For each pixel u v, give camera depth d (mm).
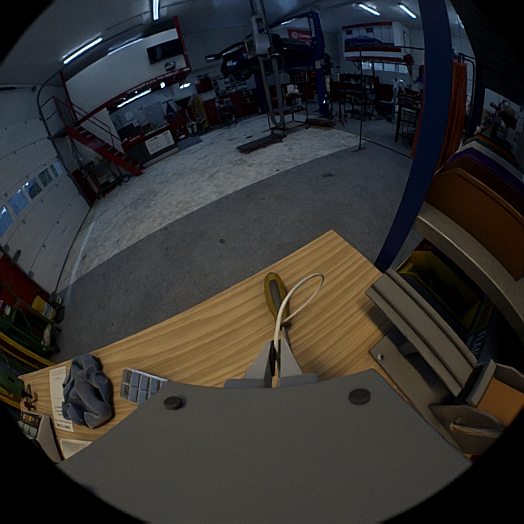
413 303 172
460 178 155
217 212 2081
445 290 459
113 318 1250
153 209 2494
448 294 419
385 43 3529
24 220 1199
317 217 1729
